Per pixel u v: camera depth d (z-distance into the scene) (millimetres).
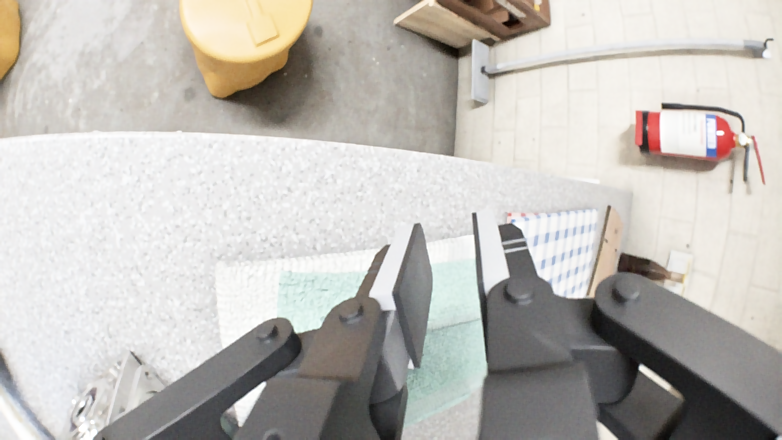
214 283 201
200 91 874
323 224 244
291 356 54
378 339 52
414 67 1314
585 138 890
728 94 411
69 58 548
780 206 269
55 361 117
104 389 118
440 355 299
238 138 200
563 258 459
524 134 1123
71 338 130
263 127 1015
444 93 1421
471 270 302
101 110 675
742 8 274
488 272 58
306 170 231
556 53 898
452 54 1421
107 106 686
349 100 1176
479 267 61
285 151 220
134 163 160
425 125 1384
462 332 308
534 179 394
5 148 82
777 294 253
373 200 265
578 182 479
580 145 909
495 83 1241
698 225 539
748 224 379
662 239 647
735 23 321
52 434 96
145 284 171
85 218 140
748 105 351
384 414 54
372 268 82
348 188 252
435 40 1357
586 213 488
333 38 1101
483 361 327
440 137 1439
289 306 205
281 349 53
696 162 541
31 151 103
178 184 180
